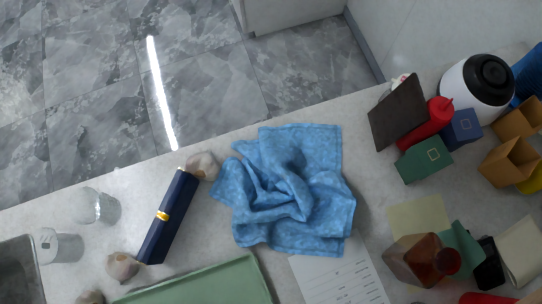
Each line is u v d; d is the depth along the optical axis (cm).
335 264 61.4
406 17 128.2
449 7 101.5
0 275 72.6
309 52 177.8
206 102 169.1
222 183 65.6
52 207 64.1
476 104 60.7
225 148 68.1
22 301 73.3
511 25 79.5
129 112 167.5
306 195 60.3
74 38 181.8
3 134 164.0
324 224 61.1
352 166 67.1
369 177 66.4
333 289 60.1
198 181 64.6
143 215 64.0
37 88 172.2
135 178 66.2
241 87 171.5
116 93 170.8
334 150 67.6
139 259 53.1
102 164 159.4
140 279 60.4
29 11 189.4
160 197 65.1
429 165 55.4
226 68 174.8
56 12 188.2
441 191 65.5
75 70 175.3
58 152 161.1
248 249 62.3
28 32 184.3
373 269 61.1
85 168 158.7
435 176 66.5
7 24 186.9
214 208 64.5
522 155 61.0
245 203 58.8
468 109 58.5
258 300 59.0
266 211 58.6
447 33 107.6
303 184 61.2
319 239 62.5
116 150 161.5
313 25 183.0
